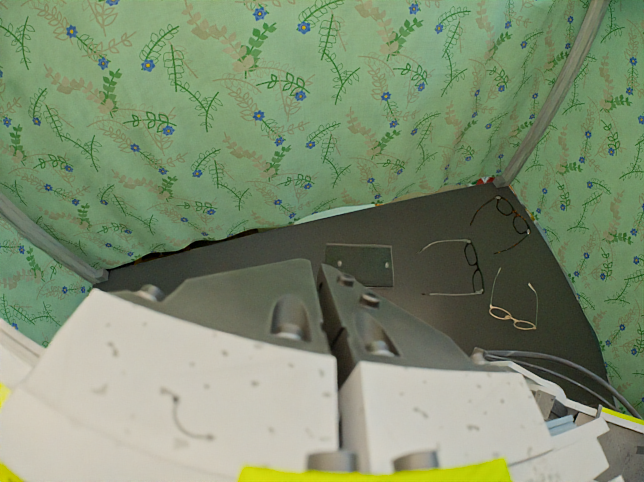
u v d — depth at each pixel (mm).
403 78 393
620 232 379
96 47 214
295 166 523
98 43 211
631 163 312
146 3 203
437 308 548
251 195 556
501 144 626
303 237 650
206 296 50
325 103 420
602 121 358
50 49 182
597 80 327
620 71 259
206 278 59
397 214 679
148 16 218
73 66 222
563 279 561
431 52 360
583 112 400
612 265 412
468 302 551
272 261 618
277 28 290
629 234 354
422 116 486
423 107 466
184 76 307
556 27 308
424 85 418
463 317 534
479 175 726
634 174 310
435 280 582
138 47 245
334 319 64
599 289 453
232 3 238
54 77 214
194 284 54
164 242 598
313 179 577
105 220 485
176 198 501
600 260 450
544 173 584
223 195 537
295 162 515
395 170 596
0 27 107
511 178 702
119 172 396
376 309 71
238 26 267
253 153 457
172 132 375
